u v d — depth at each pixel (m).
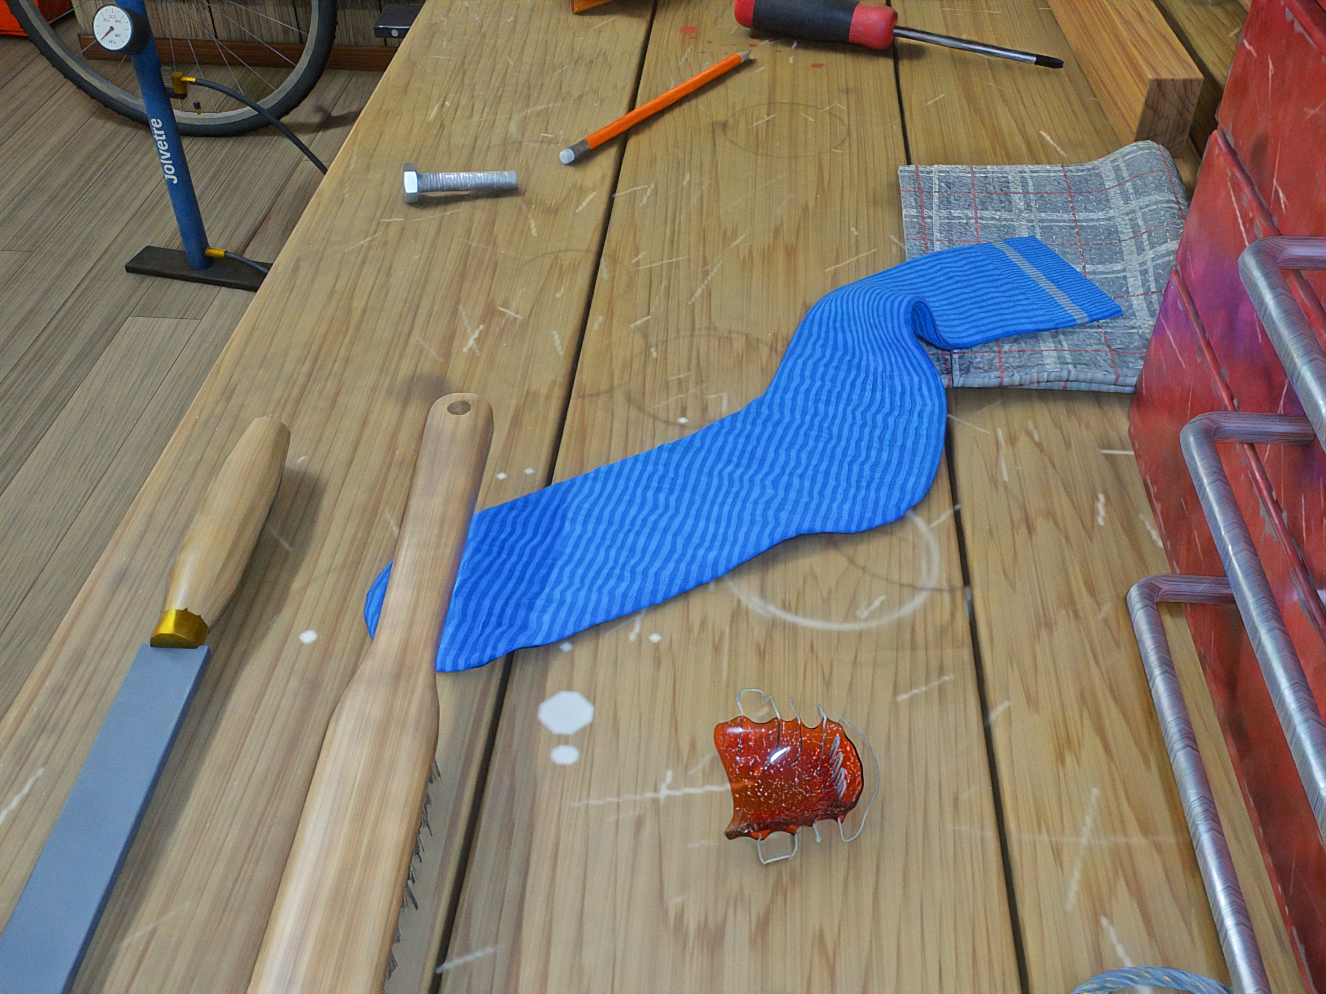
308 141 2.636
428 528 0.446
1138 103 0.722
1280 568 0.377
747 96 0.804
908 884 0.386
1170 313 0.486
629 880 0.388
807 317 0.605
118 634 0.464
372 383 0.578
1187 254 0.471
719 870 0.390
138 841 0.399
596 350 0.597
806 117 0.781
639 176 0.726
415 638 0.410
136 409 1.960
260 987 0.324
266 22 2.858
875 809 0.406
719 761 0.420
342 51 2.872
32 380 2.016
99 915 0.373
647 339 0.604
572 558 0.484
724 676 0.448
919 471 0.522
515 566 0.481
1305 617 0.359
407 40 0.871
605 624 0.466
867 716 0.434
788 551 0.495
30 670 1.569
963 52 0.853
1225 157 0.440
